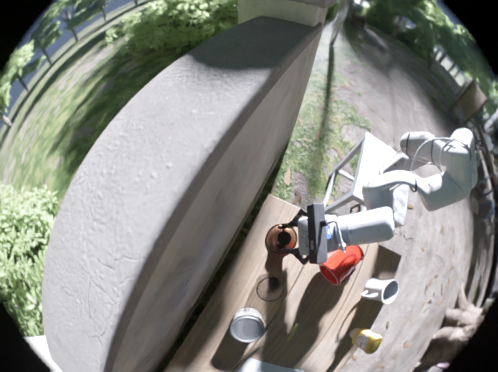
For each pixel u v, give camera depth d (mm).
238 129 271
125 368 205
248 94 256
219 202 446
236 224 941
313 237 331
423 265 1039
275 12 404
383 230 277
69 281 147
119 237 179
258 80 268
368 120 1613
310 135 1509
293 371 342
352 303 433
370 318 400
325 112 1619
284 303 450
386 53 2611
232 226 841
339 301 441
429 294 894
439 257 1033
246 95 254
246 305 449
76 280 150
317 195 1318
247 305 449
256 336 342
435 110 1920
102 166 214
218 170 338
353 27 3211
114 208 192
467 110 1297
